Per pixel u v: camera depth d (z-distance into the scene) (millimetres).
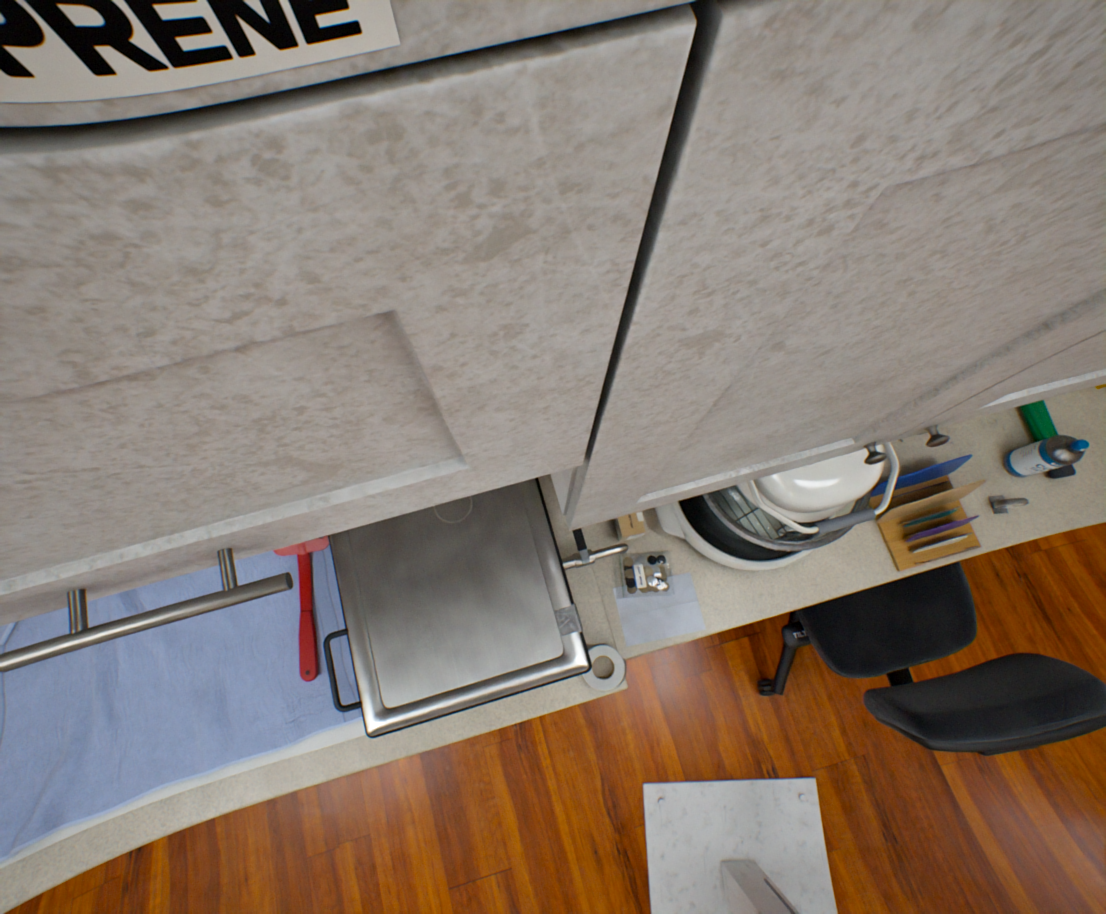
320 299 187
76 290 156
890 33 151
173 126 125
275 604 1237
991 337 505
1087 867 1967
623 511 824
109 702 1181
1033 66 182
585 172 167
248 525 399
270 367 233
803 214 220
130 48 107
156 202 137
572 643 996
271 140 130
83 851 1137
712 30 139
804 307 327
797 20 139
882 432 785
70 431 237
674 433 480
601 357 292
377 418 308
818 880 1918
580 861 1934
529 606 1014
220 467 312
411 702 972
